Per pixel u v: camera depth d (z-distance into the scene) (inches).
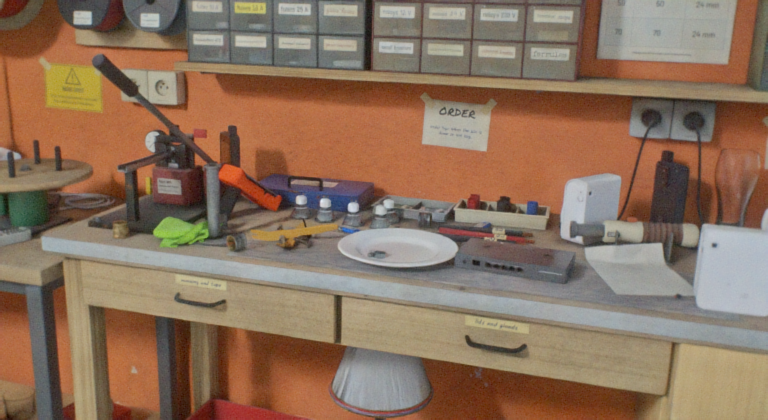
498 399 78.78
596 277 54.81
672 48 65.92
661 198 65.89
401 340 54.87
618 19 66.67
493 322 52.44
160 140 69.30
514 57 63.84
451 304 52.26
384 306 54.64
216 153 81.87
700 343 47.98
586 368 51.24
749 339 46.93
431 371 80.31
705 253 48.69
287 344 84.83
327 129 77.43
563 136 70.63
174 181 69.07
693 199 68.52
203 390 85.85
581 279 54.33
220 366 88.23
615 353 50.41
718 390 48.77
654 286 53.25
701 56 65.39
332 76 68.70
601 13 66.96
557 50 62.69
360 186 73.54
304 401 85.92
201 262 57.50
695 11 64.72
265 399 87.44
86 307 63.45
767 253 47.60
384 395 64.48
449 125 73.54
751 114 65.50
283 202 71.96
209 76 79.98
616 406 75.18
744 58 64.66
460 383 79.64
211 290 58.71
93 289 62.10
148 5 74.64
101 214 67.88
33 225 73.87
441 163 74.70
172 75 79.17
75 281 63.16
